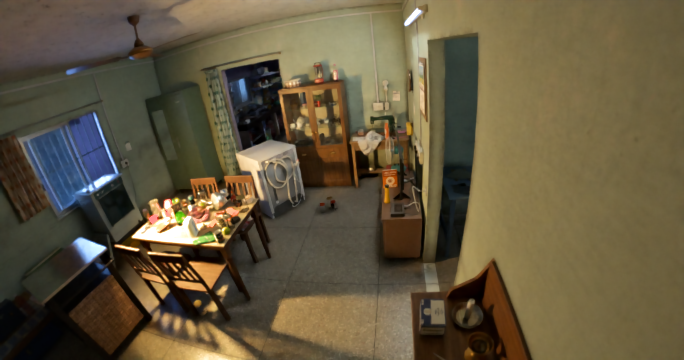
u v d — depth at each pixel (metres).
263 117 5.949
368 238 3.053
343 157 3.994
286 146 3.581
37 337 1.536
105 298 1.671
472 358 0.602
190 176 4.408
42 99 2.085
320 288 2.448
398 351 1.784
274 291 2.447
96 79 2.830
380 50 3.553
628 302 0.220
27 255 1.883
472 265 0.940
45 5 0.803
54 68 2.018
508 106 0.592
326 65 3.743
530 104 0.482
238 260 2.886
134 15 1.513
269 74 6.863
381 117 3.819
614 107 0.251
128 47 2.539
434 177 2.140
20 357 1.340
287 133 3.917
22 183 1.856
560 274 0.381
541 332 0.417
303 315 2.175
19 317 1.399
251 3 2.236
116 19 1.450
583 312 0.305
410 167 4.131
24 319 1.438
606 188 0.278
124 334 1.785
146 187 3.895
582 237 0.329
